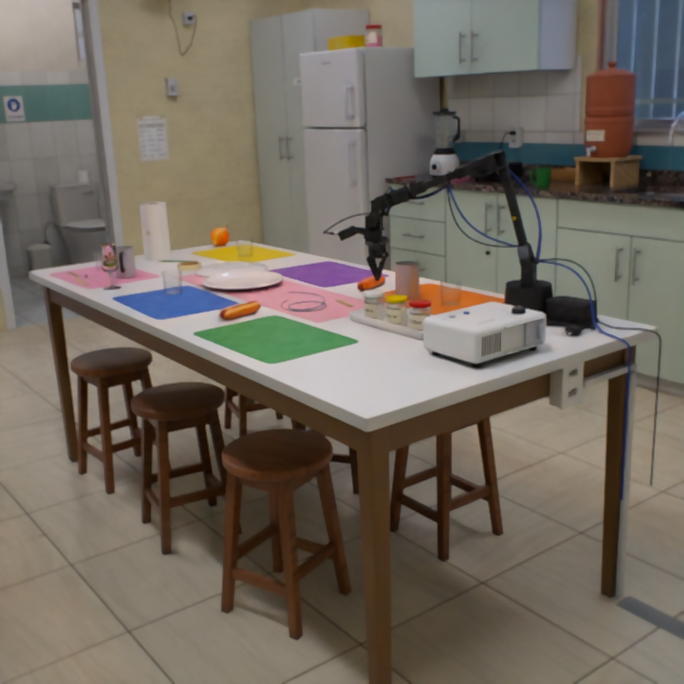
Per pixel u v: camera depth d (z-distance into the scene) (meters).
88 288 2.887
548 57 4.405
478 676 2.065
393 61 5.073
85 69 7.330
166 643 2.240
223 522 2.876
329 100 5.192
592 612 2.301
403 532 2.764
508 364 1.905
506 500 2.953
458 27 4.751
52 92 7.195
